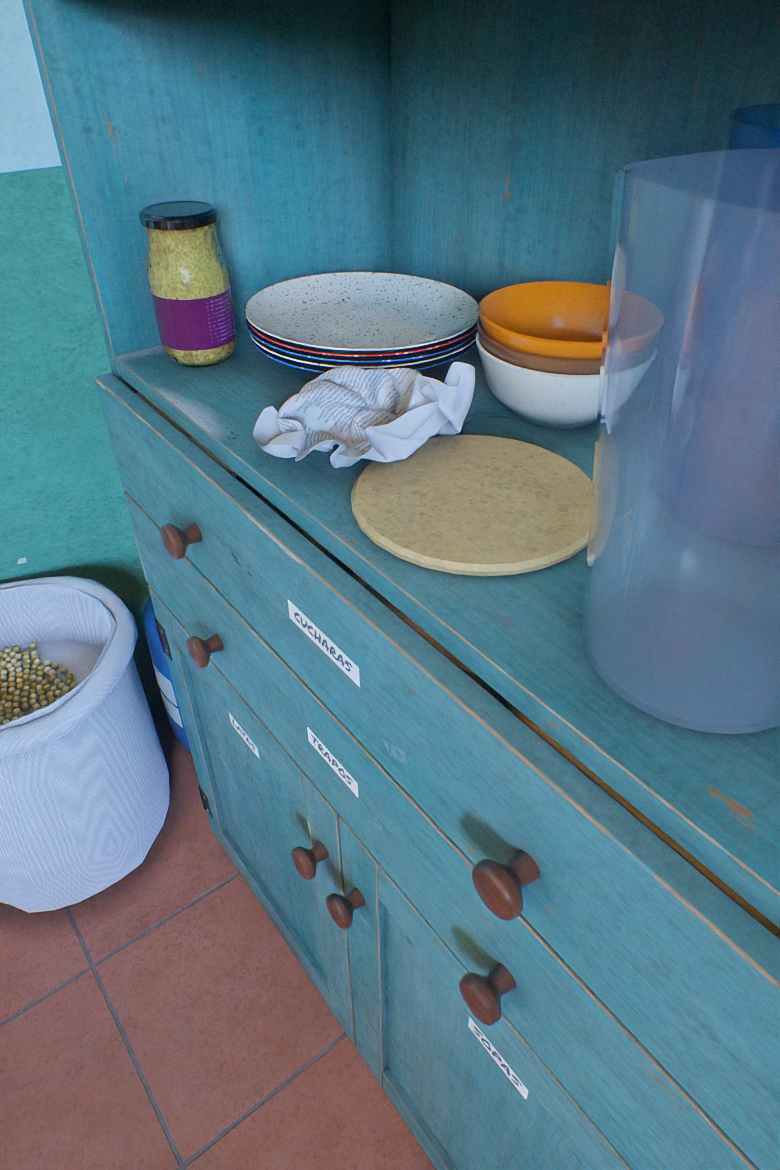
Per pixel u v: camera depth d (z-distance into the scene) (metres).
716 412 0.609
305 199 0.762
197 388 0.665
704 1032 0.337
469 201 0.734
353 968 0.805
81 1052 1.014
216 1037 1.028
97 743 1.018
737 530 0.490
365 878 0.650
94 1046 1.020
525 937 0.445
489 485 0.518
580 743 0.361
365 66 0.733
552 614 0.425
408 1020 0.741
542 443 0.584
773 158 0.504
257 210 0.737
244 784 0.924
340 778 0.602
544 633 0.413
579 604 0.432
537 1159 0.597
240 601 0.634
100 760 1.033
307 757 0.651
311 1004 1.061
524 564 0.450
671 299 0.603
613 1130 0.449
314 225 0.782
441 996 0.633
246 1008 1.057
